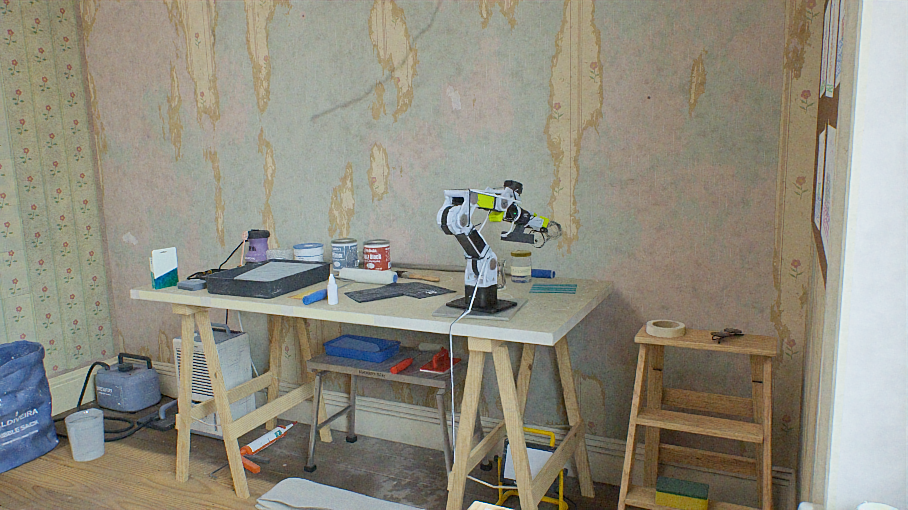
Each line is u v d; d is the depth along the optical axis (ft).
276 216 10.138
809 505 2.791
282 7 9.471
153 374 11.322
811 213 6.525
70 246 11.306
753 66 7.010
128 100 11.110
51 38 10.840
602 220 7.973
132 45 10.865
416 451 9.479
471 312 6.519
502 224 8.543
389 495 8.322
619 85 7.634
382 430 9.831
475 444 9.171
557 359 8.516
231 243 10.628
